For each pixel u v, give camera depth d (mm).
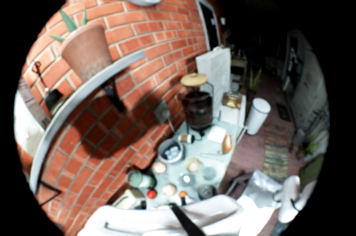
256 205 271
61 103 100
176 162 495
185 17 416
